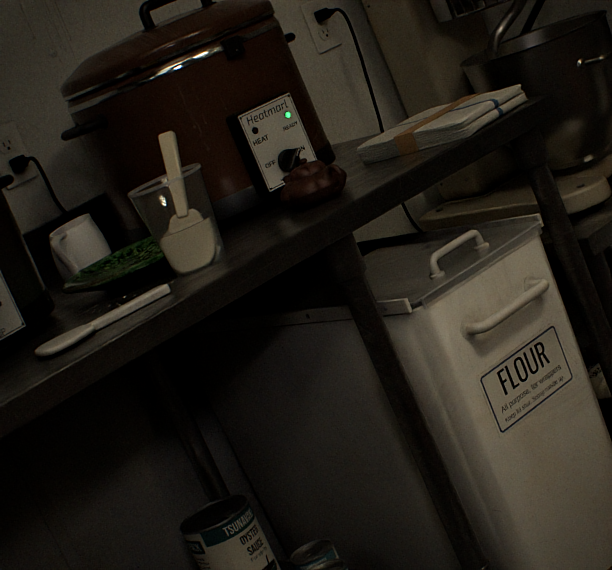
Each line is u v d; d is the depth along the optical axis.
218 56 2.265
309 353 2.433
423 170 2.205
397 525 2.505
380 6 3.018
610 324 2.746
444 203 3.156
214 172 2.285
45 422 2.574
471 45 3.082
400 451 2.392
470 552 2.256
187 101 2.255
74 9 2.670
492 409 2.290
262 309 2.593
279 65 2.356
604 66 2.836
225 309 2.718
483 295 2.292
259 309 2.603
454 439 2.281
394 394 2.187
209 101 2.265
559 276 3.510
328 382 2.436
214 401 2.721
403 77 3.070
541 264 2.385
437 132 2.300
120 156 2.305
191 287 1.951
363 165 2.416
